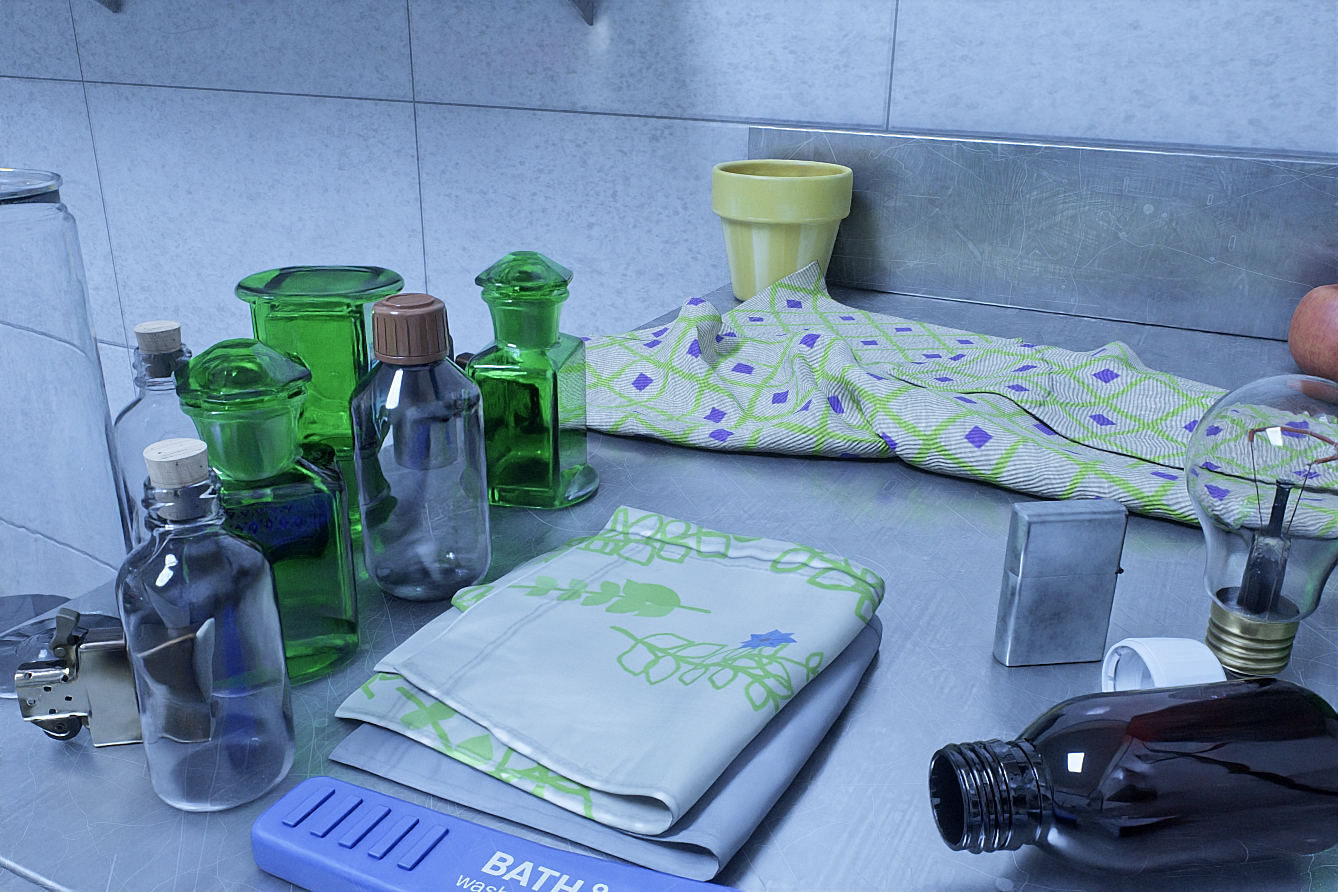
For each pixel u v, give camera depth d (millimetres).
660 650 365
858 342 752
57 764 334
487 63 1009
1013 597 381
